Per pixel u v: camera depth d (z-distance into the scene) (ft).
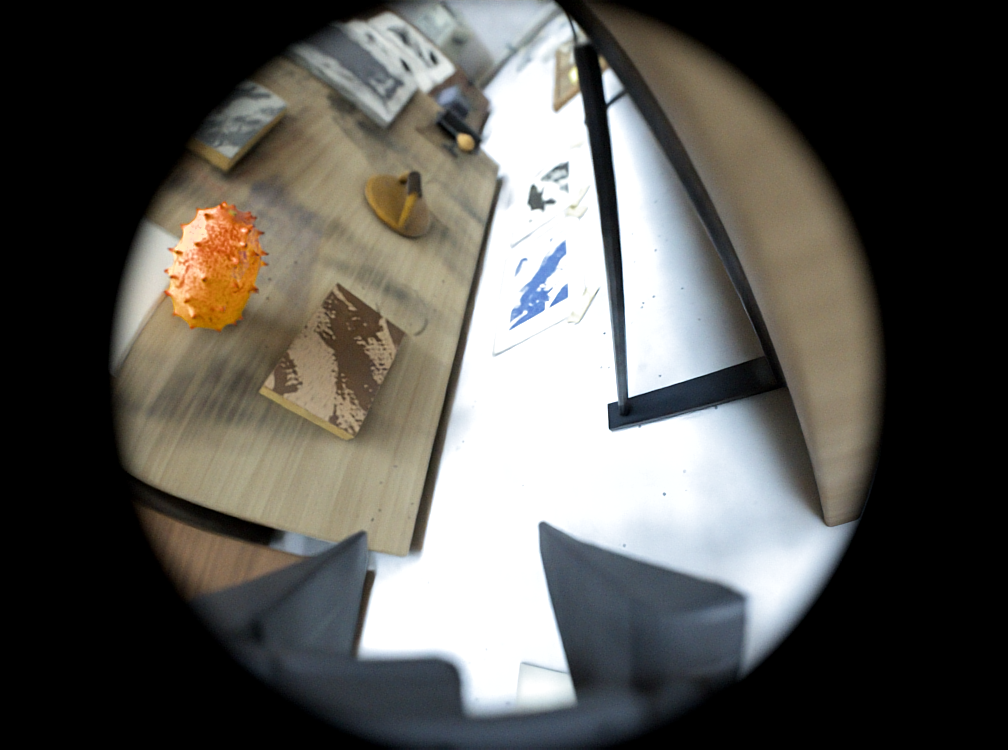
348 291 1.282
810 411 0.194
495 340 1.573
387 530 1.175
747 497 0.613
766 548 0.548
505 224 2.211
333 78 1.587
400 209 1.648
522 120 3.328
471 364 1.661
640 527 0.742
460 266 1.936
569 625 0.307
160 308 0.867
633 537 0.742
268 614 0.189
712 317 0.847
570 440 1.005
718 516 0.636
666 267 1.040
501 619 0.879
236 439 0.933
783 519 0.550
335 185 1.475
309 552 2.087
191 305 0.797
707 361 0.806
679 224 1.079
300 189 1.336
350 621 0.318
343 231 1.435
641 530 0.737
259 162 1.227
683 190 1.135
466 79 4.768
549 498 0.962
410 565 1.274
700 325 0.864
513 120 3.632
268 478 0.964
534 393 1.221
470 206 2.211
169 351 0.862
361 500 1.146
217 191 1.076
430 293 1.698
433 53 4.299
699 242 0.984
